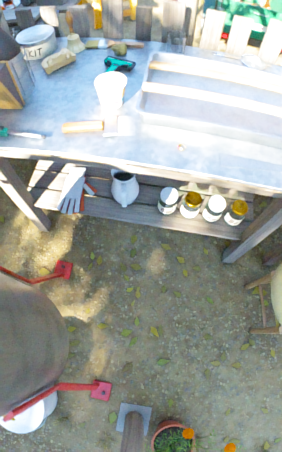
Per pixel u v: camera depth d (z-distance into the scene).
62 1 1.159
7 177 0.934
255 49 2.196
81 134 0.705
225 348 1.205
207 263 1.378
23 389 0.503
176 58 0.785
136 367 1.177
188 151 0.681
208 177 0.660
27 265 1.373
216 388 1.128
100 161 0.694
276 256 1.218
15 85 0.674
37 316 0.642
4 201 1.526
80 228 1.457
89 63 0.839
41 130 0.714
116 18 0.833
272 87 0.699
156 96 0.761
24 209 1.184
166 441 0.916
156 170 0.750
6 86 0.634
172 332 1.243
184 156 0.675
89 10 2.502
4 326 0.440
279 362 1.164
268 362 1.167
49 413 1.027
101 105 0.750
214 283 1.336
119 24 0.856
